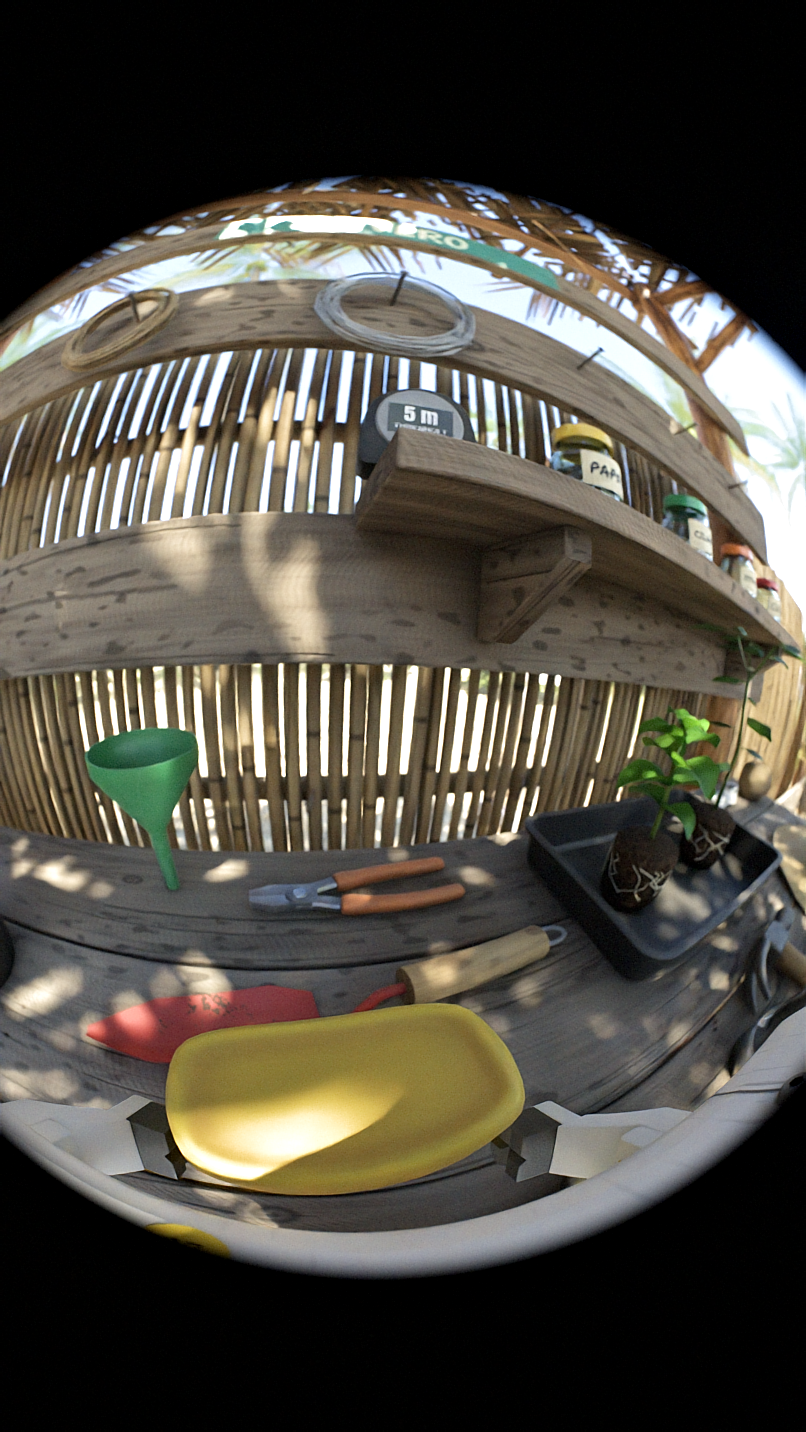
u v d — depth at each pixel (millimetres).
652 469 416
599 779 571
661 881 214
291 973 198
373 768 469
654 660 345
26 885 195
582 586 298
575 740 542
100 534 201
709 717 517
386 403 150
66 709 368
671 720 597
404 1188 54
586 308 166
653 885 216
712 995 122
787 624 692
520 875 310
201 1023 141
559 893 264
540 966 202
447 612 281
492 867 325
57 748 373
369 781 473
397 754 465
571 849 341
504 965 184
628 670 339
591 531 166
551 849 275
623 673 338
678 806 216
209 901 253
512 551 225
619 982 170
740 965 132
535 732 2081
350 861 330
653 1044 108
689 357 211
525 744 518
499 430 365
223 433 310
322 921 251
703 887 241
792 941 115
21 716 346
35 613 202
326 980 195
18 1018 77
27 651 209
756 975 102
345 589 261
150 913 223
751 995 94
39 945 145
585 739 549
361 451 163
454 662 295
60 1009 106
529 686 499
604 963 192
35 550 183
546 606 221
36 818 392
